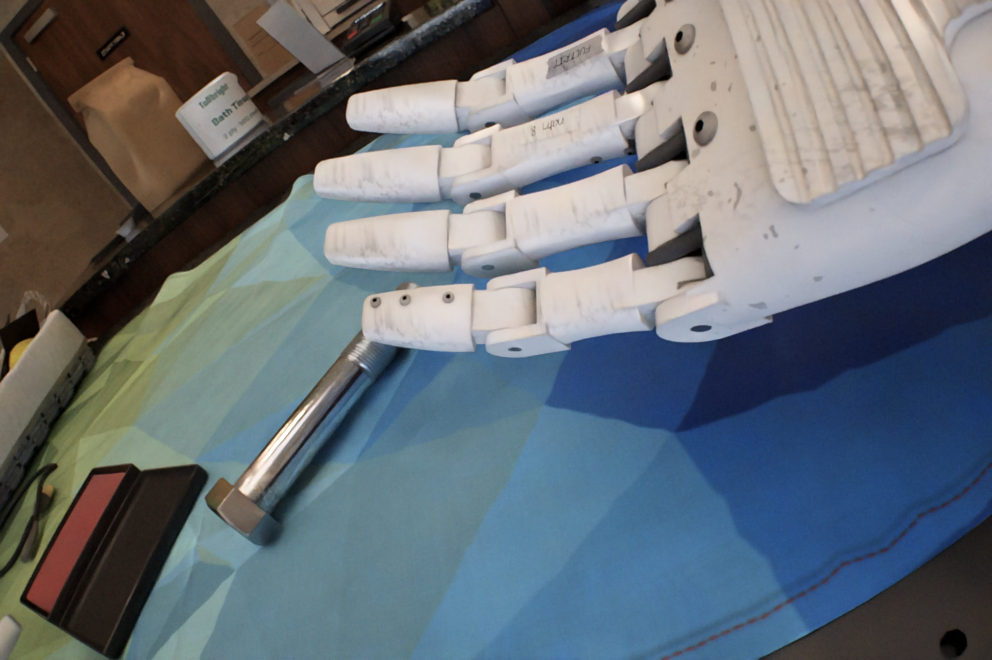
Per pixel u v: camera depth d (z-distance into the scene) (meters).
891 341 0.134
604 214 0.109
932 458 0.107
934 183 0.055
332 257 0.130
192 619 0.200
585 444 0.170
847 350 0.141
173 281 0.645
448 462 0.195
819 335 0.150
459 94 0.140
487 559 0.157
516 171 0.128
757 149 0.075
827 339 0.147
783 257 0.074
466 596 0.151
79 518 0.297
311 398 0.231
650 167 0.104
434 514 0.181
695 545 0.128
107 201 2.654
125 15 2.277
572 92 0.129
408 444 0.213
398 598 0.162
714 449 0.144
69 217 2.319
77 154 2.553
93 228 2.461
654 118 0.105
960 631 0.079
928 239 0.061
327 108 0.690
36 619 0.269
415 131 0.144
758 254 0.077
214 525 0.241
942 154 0.053
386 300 0.119
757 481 0.131
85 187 2.520
